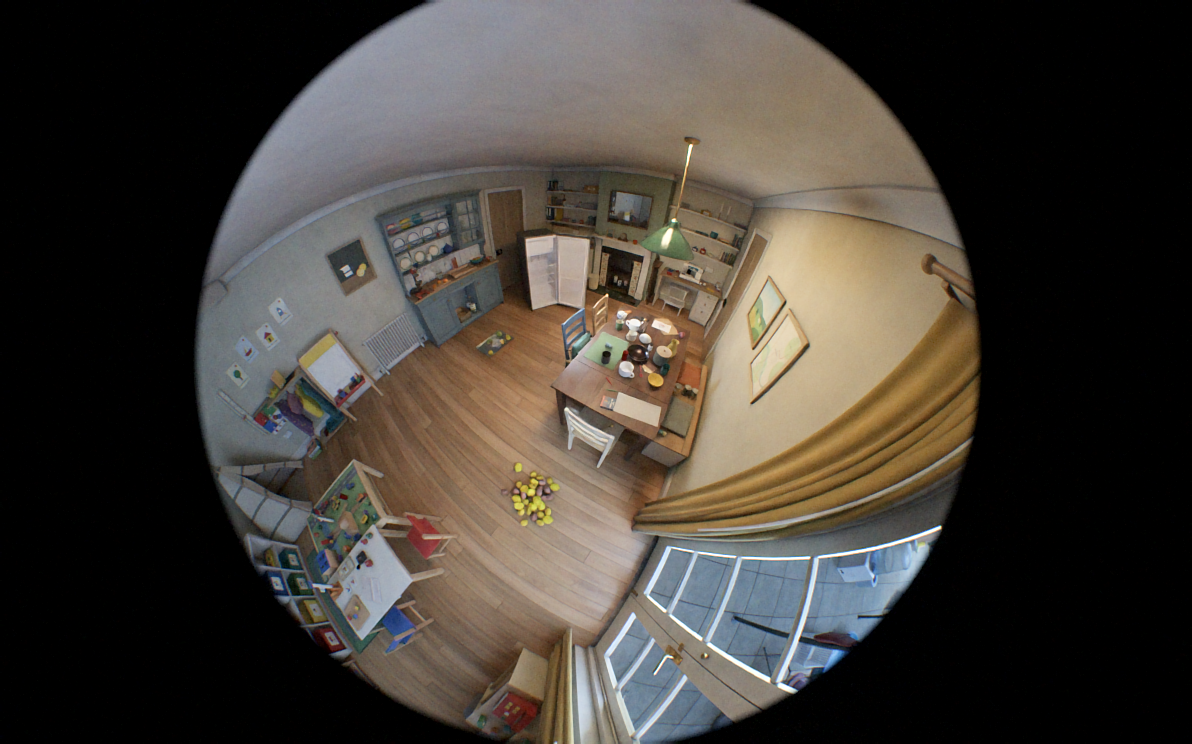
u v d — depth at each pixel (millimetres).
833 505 181
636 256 3554
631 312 2394
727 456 980
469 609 797
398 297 2182
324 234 917
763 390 891
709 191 2410
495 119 553
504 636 680
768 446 668
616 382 1682
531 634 736
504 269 3835
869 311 291
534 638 711
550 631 777
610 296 4097
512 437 2013
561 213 3975
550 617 874
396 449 1668
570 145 1283
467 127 575
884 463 112
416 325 2636
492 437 1984
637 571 1207
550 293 3767
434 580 898
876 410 185
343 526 611
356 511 823
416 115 290
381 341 2161
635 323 2208
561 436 2076
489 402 2270
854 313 365
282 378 787
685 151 942
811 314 646
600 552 1319
